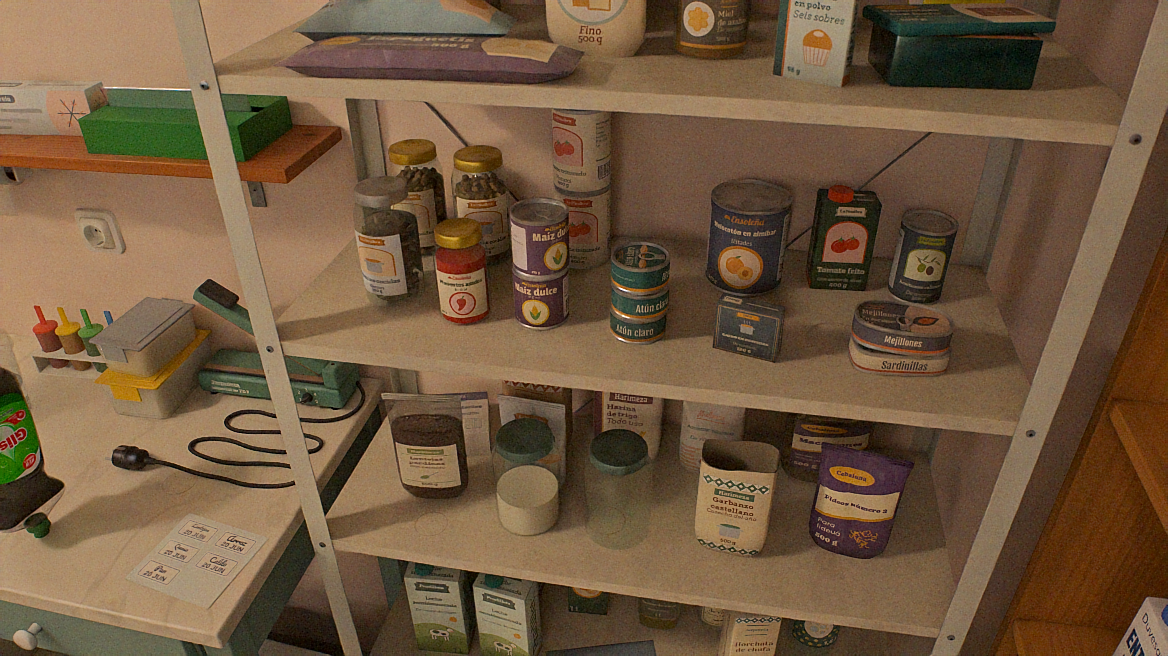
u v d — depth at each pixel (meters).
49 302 1.522
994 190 1.063
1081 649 0.996
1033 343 1.176
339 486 1.375
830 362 0.936
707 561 1.130
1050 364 0.797
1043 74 0.788
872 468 1.051
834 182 1.107
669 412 1.374
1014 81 0.738
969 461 1.310
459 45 0.766
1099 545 0.951
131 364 1.364
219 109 0.823
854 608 1.060
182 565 1.099
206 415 1.372
